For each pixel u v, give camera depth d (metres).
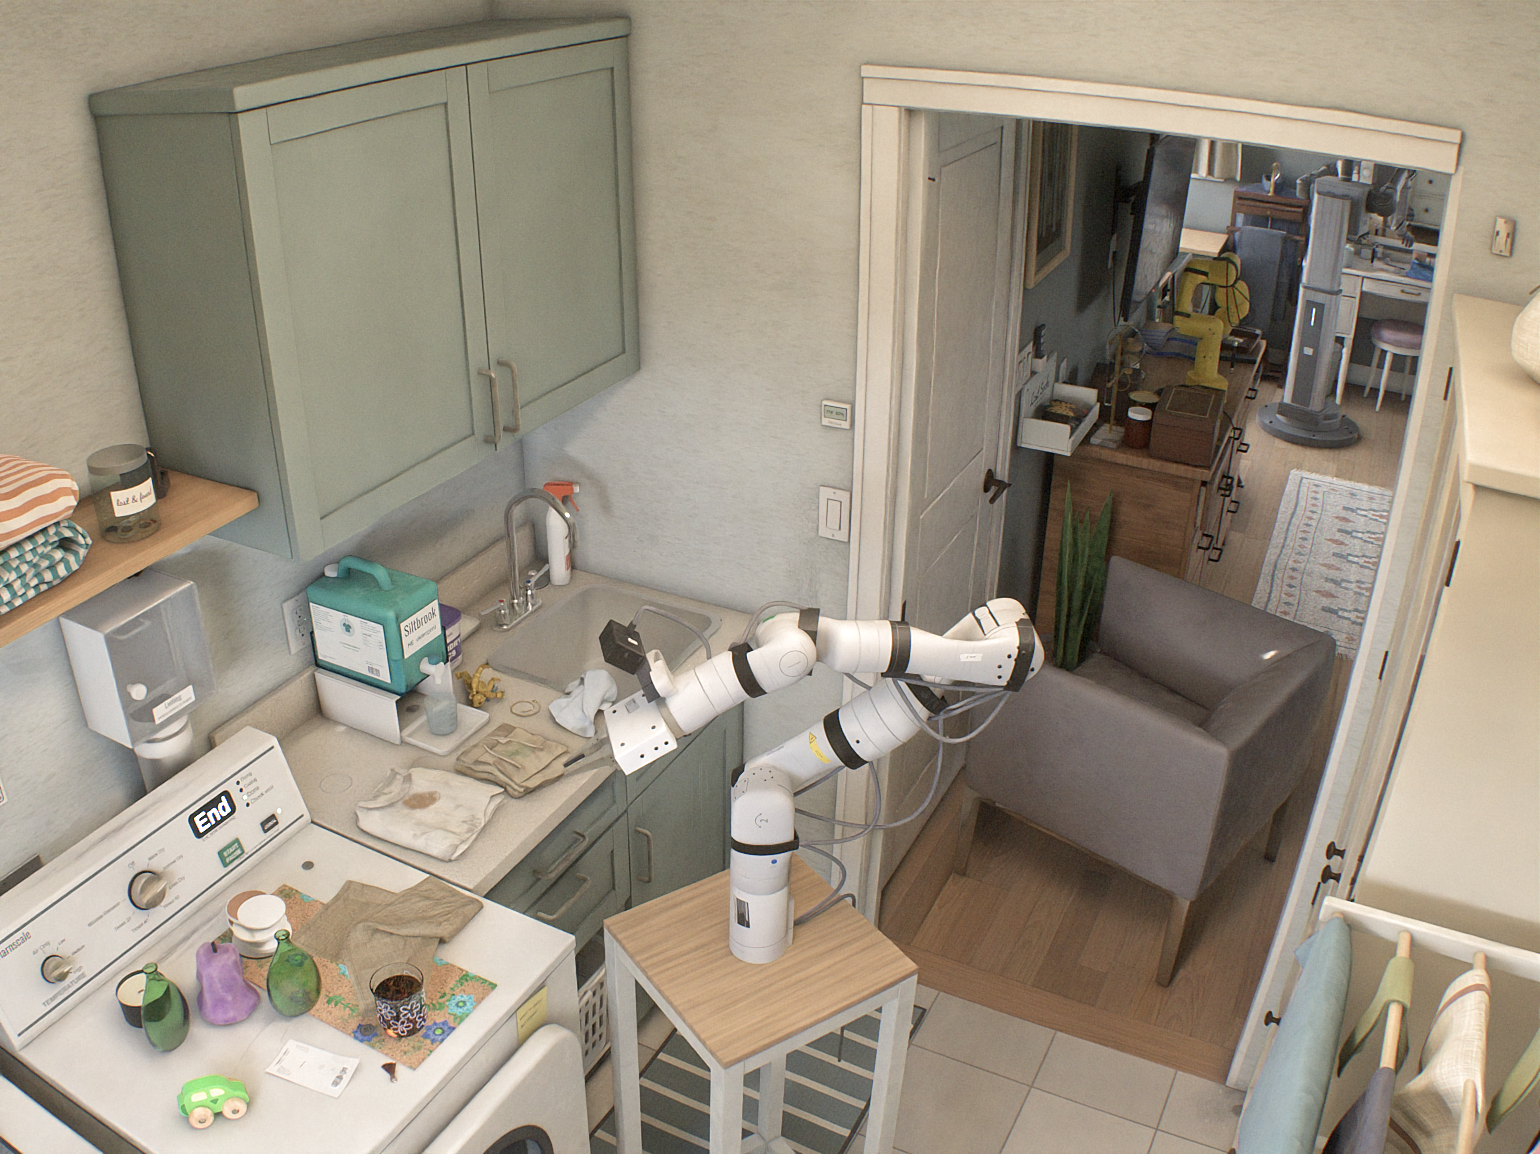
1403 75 1.771
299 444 2.002
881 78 2.254
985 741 3.240
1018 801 3.215
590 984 2.673
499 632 2.926
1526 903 1.407
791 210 2.481
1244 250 6.603
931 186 2.594
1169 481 3.782
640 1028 3.067
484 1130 1.854
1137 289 3.926
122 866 2.022
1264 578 4.854
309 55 2.111
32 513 1.696
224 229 1.845
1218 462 3.891
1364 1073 1.633
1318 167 6.468
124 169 1.914
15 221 1.836
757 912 1.959
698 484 2.881
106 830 2.062
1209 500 3.774
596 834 2.552
